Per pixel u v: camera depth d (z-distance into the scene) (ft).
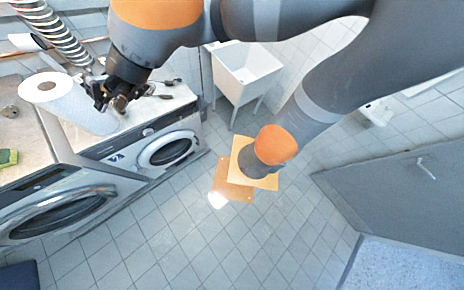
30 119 1.805
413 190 3.062
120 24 0.685
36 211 1.908
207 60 4.416
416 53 0.430
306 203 5.243
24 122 1.777
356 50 0.568
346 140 4.697
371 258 4.847
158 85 2.445
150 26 0.690
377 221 4.183
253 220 4.630
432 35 0.386
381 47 0.484
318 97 0.838
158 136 2.668
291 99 1.085
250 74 5.138
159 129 2.462
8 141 1.655
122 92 1.030
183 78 4.345
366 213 4.361
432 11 0.367
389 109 3.265
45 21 1.712
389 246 5.157
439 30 0.374
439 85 2.674
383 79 0.544
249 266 4.082
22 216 1.836
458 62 0.416
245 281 3.914
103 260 3.541
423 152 2.635
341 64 0.643
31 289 3.005
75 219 2.787
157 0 0.615
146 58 0.814
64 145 1.973
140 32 0.704
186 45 0.974
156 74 2.543
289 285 4.075
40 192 1.859
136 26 0.683
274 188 2.558
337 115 0.884
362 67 0.562
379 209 3.938
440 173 2.590
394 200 3.490
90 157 1.939
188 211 4.374
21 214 1.832
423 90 2.835
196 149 4.580
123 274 3.504
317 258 4.523
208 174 4.992
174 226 4.138
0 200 1.573
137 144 2.404
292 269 4.254
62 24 1.862
